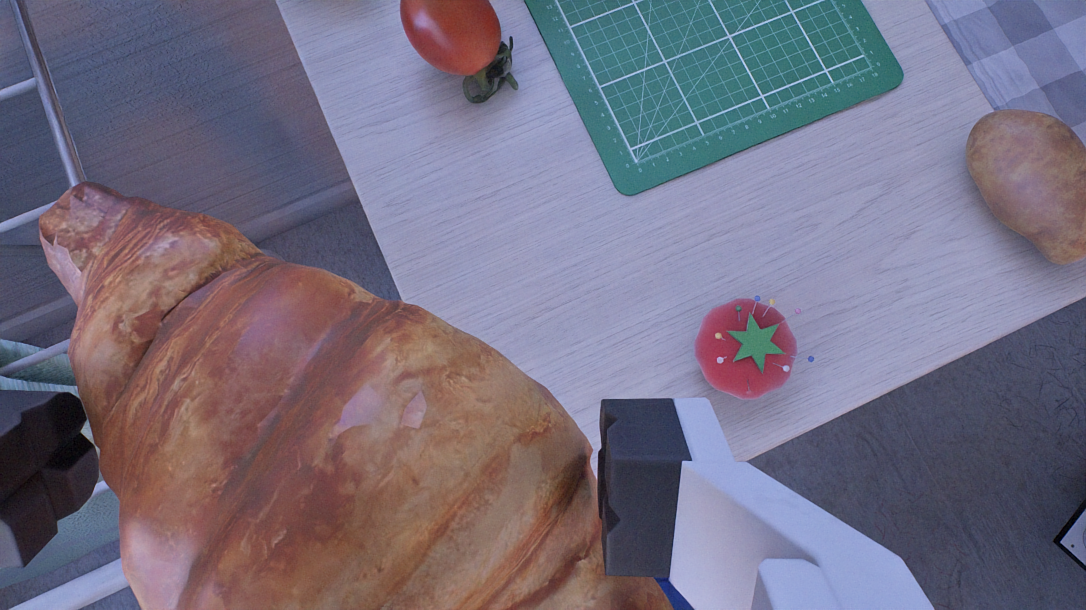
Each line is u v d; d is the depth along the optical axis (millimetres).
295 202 1165
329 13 484
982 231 457
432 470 80
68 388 293
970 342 441
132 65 746
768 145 468
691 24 484
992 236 457
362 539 75
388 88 473
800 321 442
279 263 101
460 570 78
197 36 748
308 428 79
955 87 480
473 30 421
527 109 471
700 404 92
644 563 86
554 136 467
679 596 908
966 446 1170
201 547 80
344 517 75
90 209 96
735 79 475
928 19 491
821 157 467
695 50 480
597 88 472
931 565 1128
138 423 88
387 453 78
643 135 465
